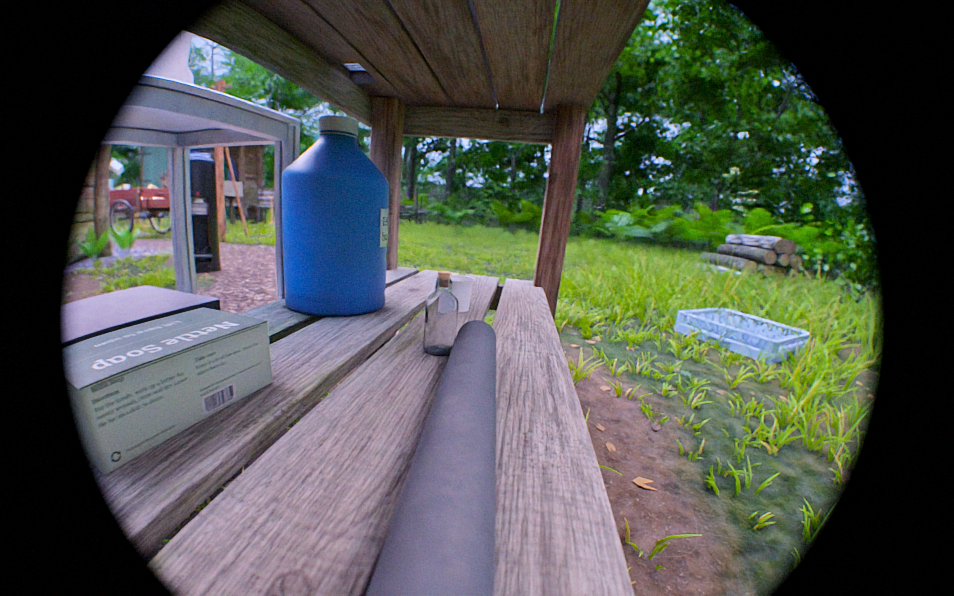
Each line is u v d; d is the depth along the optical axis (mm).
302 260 509
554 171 882
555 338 532
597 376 1150
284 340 427
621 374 1181
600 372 1185
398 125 924
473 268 3443
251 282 2022
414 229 9261
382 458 238
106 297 658
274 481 204
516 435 279
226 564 146
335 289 521
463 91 816
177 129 770
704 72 7300
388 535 141
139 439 201
